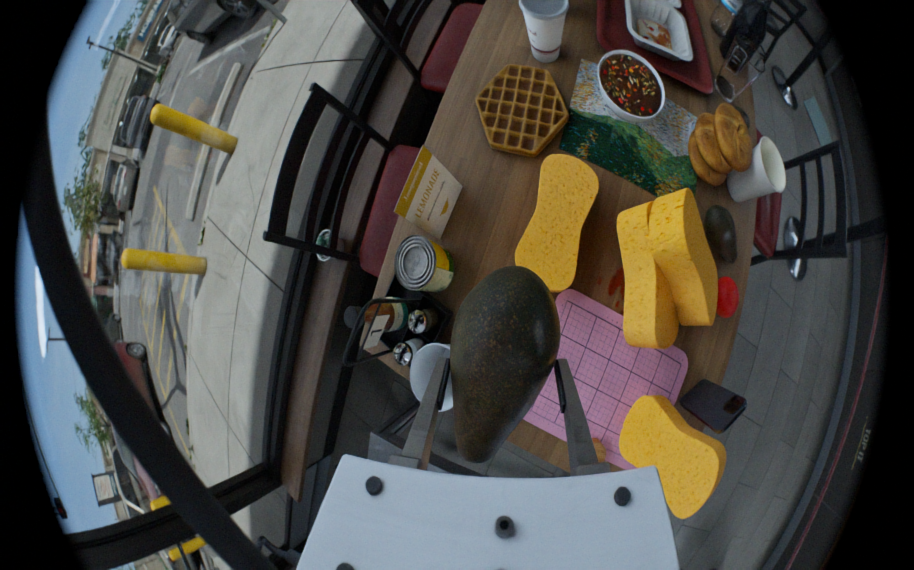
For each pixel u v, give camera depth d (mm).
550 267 408
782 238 715
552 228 408
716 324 359
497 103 484
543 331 133
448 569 59
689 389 374
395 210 407
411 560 61
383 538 67
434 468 646
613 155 429
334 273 960
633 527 57
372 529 69
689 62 357
